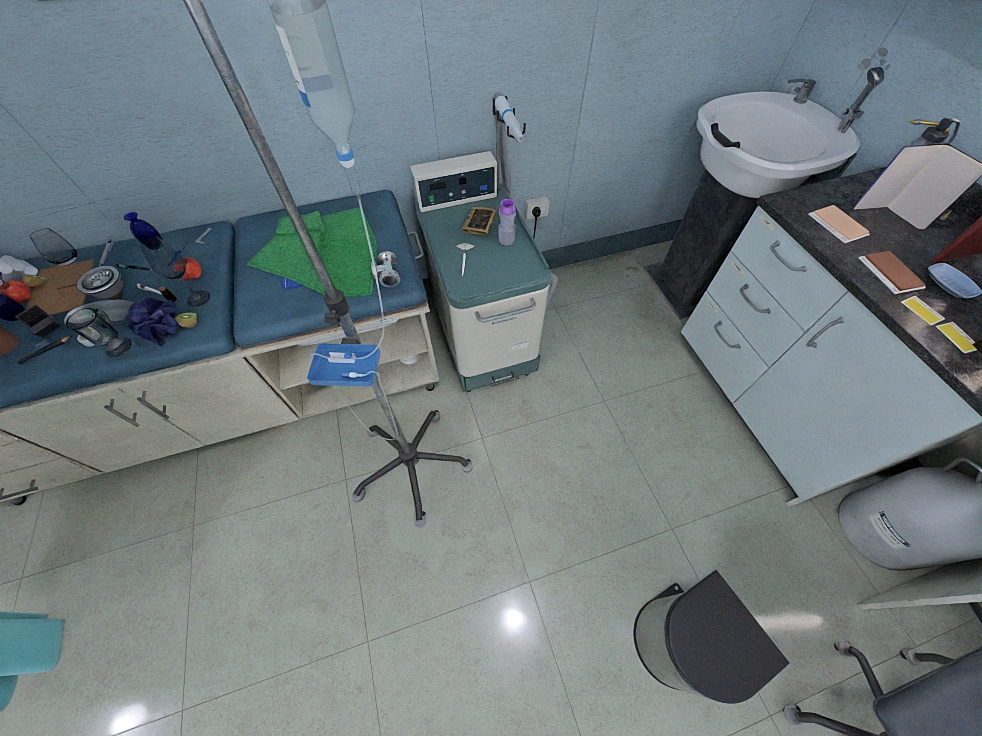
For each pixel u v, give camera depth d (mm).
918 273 1213
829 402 1378
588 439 1856
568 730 1325
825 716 1342
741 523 1662
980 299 1158
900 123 1489
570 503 1706
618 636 1460
